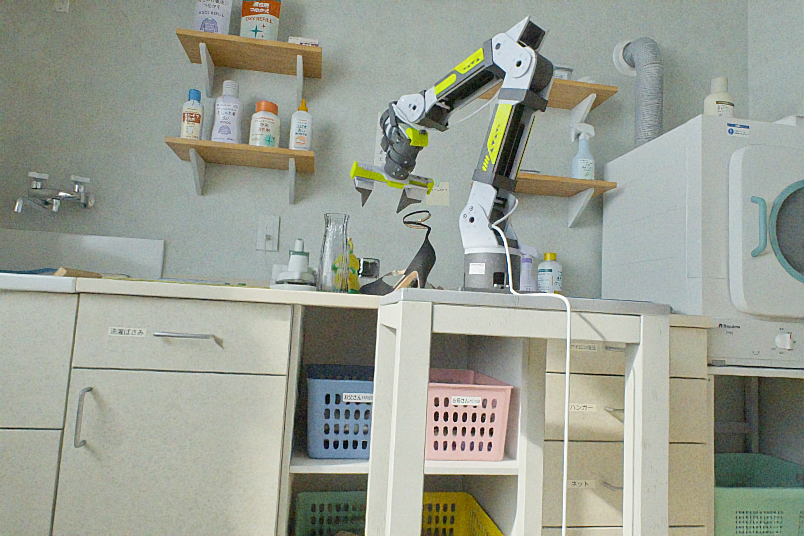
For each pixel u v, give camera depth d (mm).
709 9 2087
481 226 852
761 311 1351
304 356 1708
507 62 847
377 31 1856
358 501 1559
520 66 826
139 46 1720
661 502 637
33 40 1669
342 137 1802
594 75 1979
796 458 1767
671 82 2030
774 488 1394
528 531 1017
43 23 1678
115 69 1702
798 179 1404
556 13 1976
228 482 1106
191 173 1711
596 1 2008
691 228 1432
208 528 1092
